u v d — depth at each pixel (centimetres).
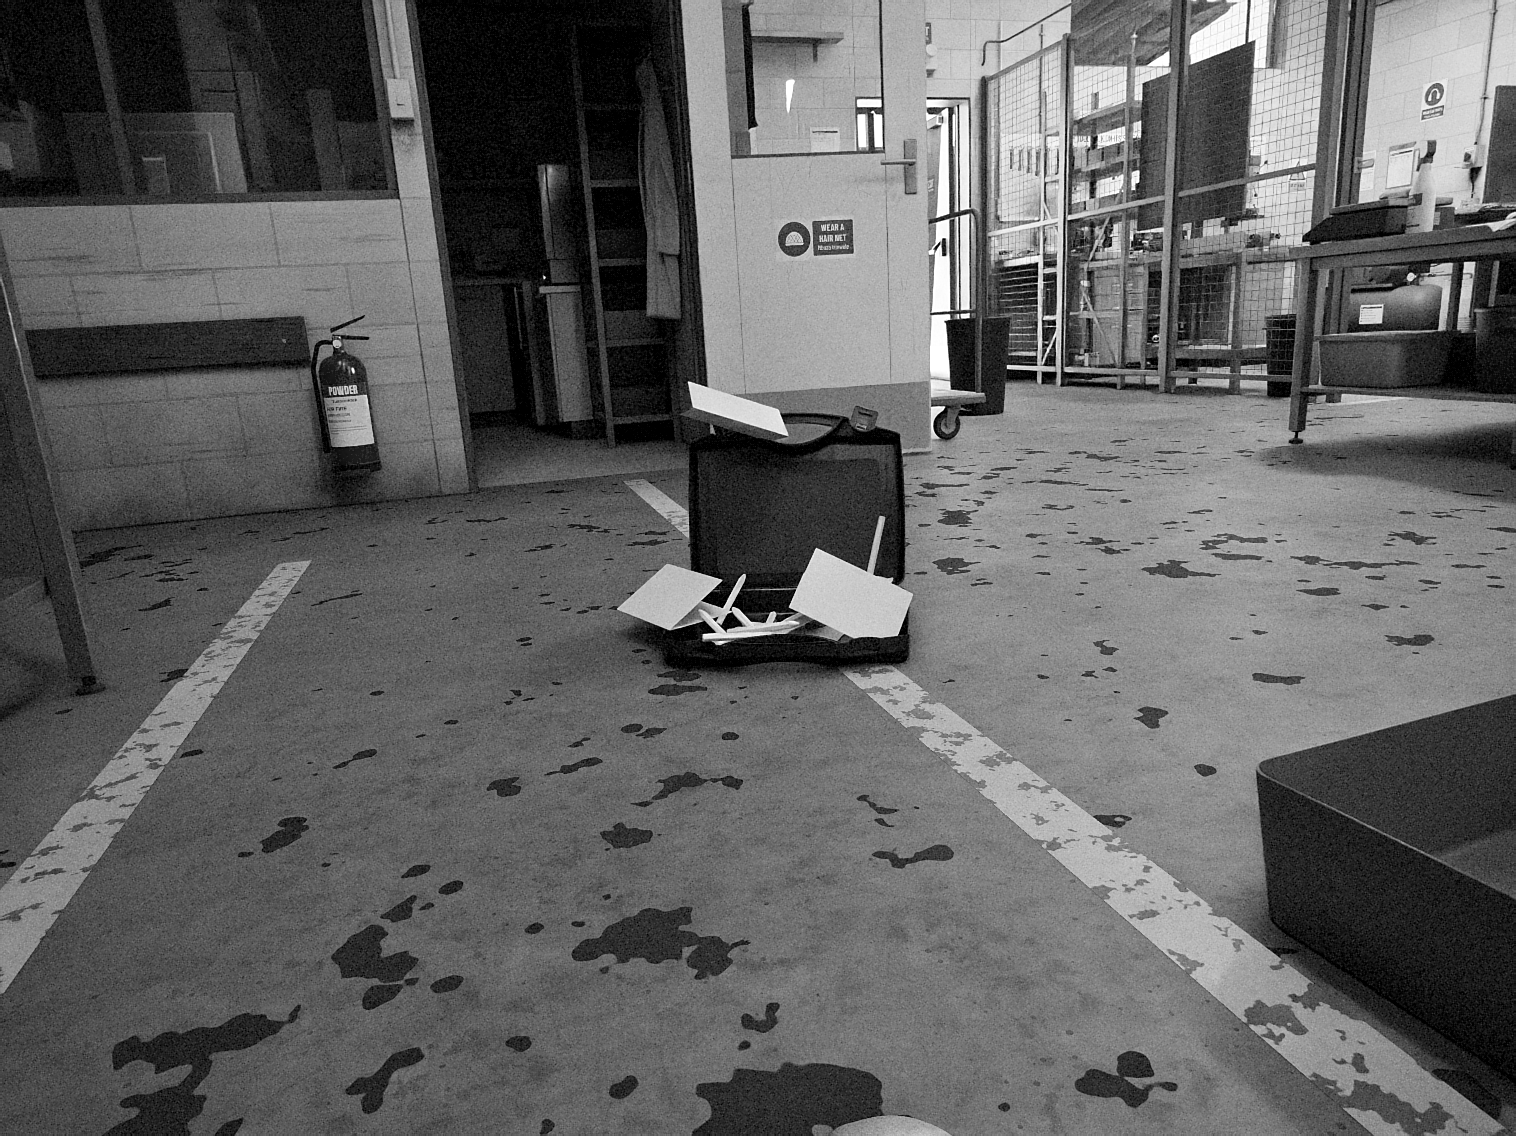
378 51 314.2
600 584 209.4
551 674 155.0
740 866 96.4
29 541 223.6
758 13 663.6
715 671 151.9
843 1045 71.8
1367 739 85.7
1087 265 633.3
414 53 313.7
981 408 508.4
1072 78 620.0
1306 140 807.5
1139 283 718.5
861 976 79.2
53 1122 68.9
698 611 162.9
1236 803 102.8
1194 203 542.0
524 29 625.3
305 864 101.7
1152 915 84.7
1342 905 74.7
